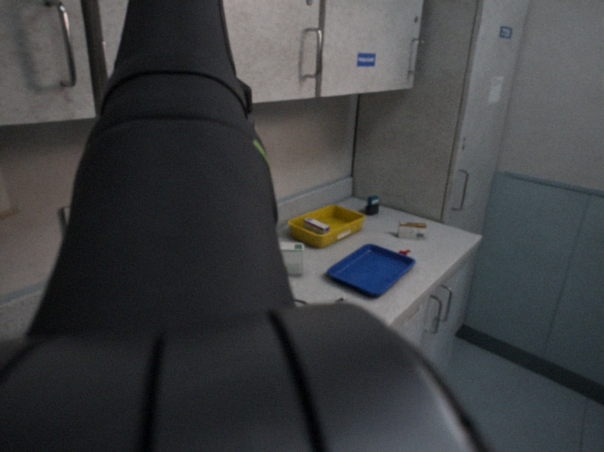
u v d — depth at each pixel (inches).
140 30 7.75
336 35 44.18
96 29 26.21
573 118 70.76
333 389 2.17
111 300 3.08
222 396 2.08
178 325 2.87
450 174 62.71
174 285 3.26
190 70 6.70
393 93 65.29
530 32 71.70
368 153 70.74
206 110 6.05
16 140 32.97
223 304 3.17
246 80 36.05
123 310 3.00
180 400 2.05
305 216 59.46
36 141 34.04
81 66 25.48
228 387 2.14
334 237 55.64
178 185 4.43
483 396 78.48
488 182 79.06
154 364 2.41
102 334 2.74
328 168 68.22
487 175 77.24
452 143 61.32
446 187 63.81
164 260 3.49
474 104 61.54
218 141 5.34
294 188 62.44
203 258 3.57
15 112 23.48
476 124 64.63
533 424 73.38
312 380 2.22
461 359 87.73
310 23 40.57
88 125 36.93
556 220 76.17
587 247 74.06
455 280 59.73
